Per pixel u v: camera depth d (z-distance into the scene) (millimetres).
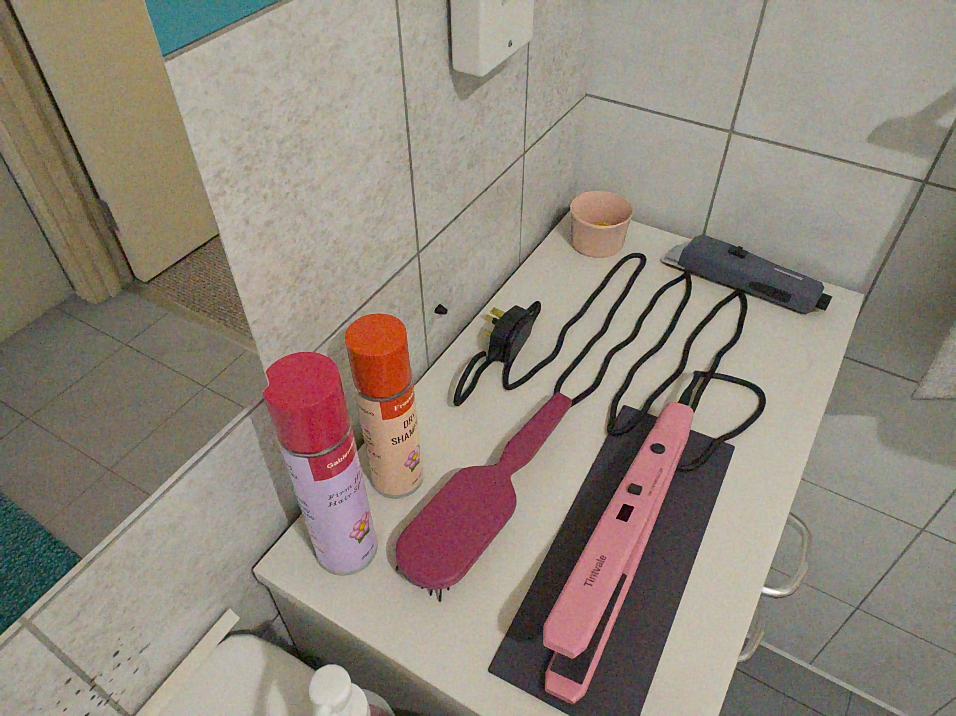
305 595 574
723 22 731
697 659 537
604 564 517
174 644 549
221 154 411
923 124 695
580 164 929
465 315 795
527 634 547
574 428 689
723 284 834
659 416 658
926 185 728
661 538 603
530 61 703
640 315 798
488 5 534
